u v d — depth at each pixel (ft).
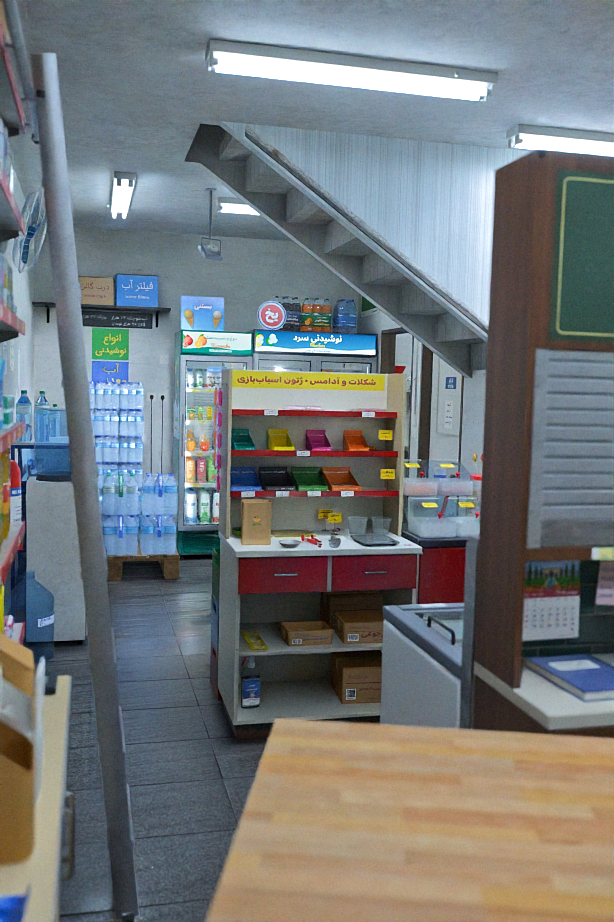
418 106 13.981
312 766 4.837
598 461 6.494
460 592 13.567
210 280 27.079
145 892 8.909
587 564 7.295
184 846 9.813
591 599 7.334
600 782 4.733
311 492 13.493
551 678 6.644
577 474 6.480
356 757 4.969
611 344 6.405
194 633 18.077
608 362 6.463
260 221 24.341
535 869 3.858
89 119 15.157
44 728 5.922
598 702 6.226
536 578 7.177
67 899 8.754
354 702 13.434
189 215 23.734
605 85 12.795
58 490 16.737
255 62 11.673
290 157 15.378
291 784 4.613
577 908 3.576
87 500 7.701
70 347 7.560
